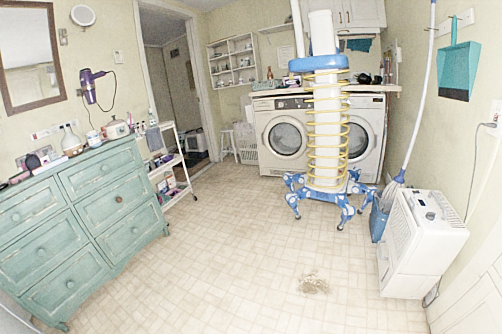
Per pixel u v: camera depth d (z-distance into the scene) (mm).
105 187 833
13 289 339
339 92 872
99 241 781
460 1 291
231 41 2014
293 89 1465
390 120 1391
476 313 218
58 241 578
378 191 1002
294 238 1116
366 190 1104
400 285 523
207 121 2377
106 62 1074
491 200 288
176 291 834
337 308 637
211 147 2530
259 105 1684
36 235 486
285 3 1626
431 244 410
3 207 368
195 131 2931
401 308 524
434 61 585
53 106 786
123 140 910
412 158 947
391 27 1034
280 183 1810
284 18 1715
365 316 559
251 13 1829
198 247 1148
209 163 2609
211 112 2395
